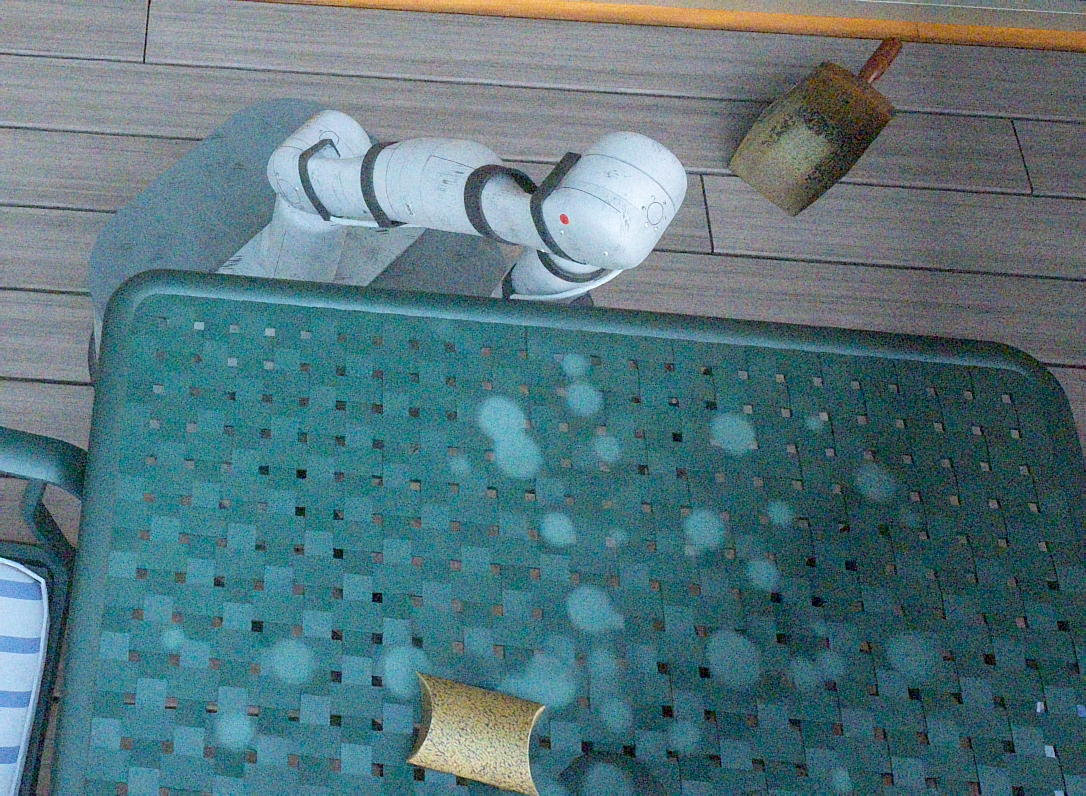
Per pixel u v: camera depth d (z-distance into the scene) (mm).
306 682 1175
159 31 2415
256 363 1323
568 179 1217
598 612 1202
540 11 2437
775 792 1131
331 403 1303
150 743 1151
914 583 1217
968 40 2404
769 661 1183
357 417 1295
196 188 1910
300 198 1556
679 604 1208
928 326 2127
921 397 1306
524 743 1123
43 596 1463
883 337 1336
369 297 1357
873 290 2158
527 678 1174
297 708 1165
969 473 1268
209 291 1361
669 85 2356
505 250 2194
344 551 1232
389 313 1350
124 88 2354
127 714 1162
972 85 2356
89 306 2144
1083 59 2383
